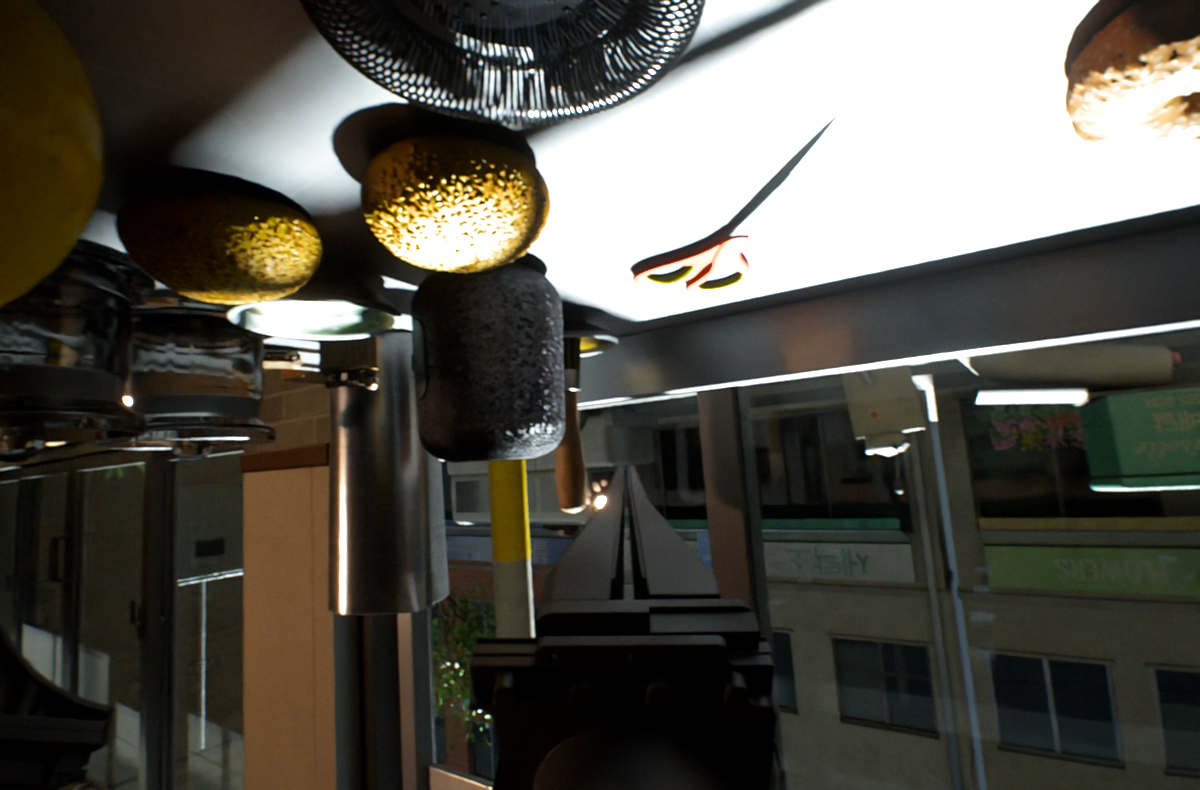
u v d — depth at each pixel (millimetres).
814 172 251
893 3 156
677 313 485
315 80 171
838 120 211
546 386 325
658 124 207
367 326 389
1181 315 342
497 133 206
